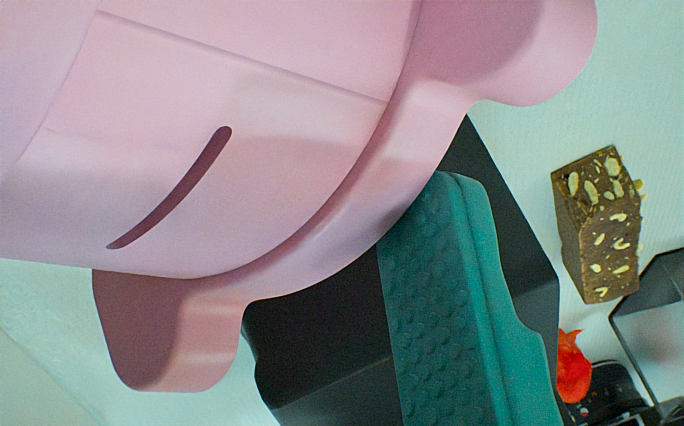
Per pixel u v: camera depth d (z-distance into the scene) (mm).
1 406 502
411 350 200
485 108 436
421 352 197
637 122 493
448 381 187
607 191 491
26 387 495
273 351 303
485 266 195
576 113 466
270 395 297
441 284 197
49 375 493
